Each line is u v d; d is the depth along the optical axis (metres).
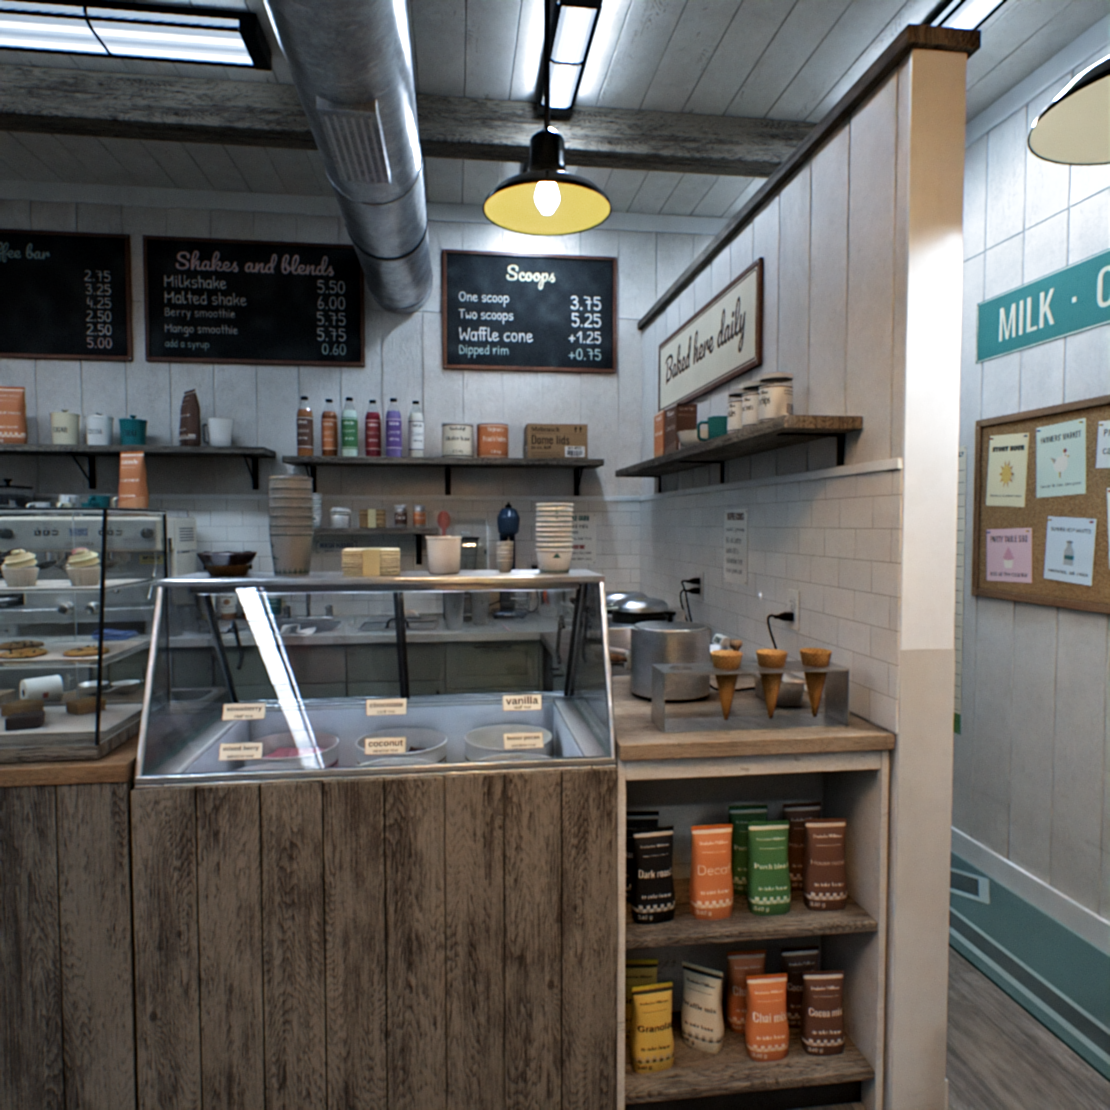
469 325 3.802
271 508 1.714
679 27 2.431
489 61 2.609
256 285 3.663
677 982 1.920
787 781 1.935
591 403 3.910
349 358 3.734
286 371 3.707
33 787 1.438
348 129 1.969
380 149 2.078
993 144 2.890
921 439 1.635
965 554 3.062
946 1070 1.877
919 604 1.650
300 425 3.548
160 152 3.247
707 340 2.869
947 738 1.671
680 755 1.598
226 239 3.630
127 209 3.583
